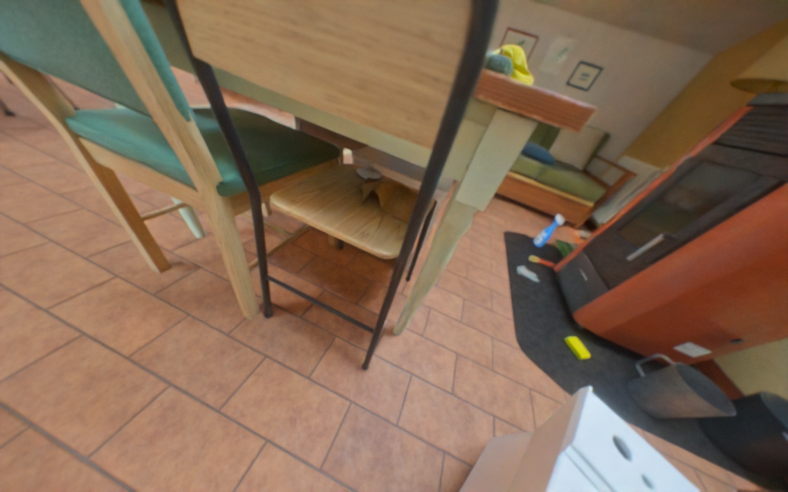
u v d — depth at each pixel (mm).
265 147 551
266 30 197
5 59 352
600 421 328
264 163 486
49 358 492
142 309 616
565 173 1895
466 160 334
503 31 2042
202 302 674
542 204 2047
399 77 189
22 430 411
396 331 745
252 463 457
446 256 457
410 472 510
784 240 563
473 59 163
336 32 180
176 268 734
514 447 486
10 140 982
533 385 762
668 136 1813
